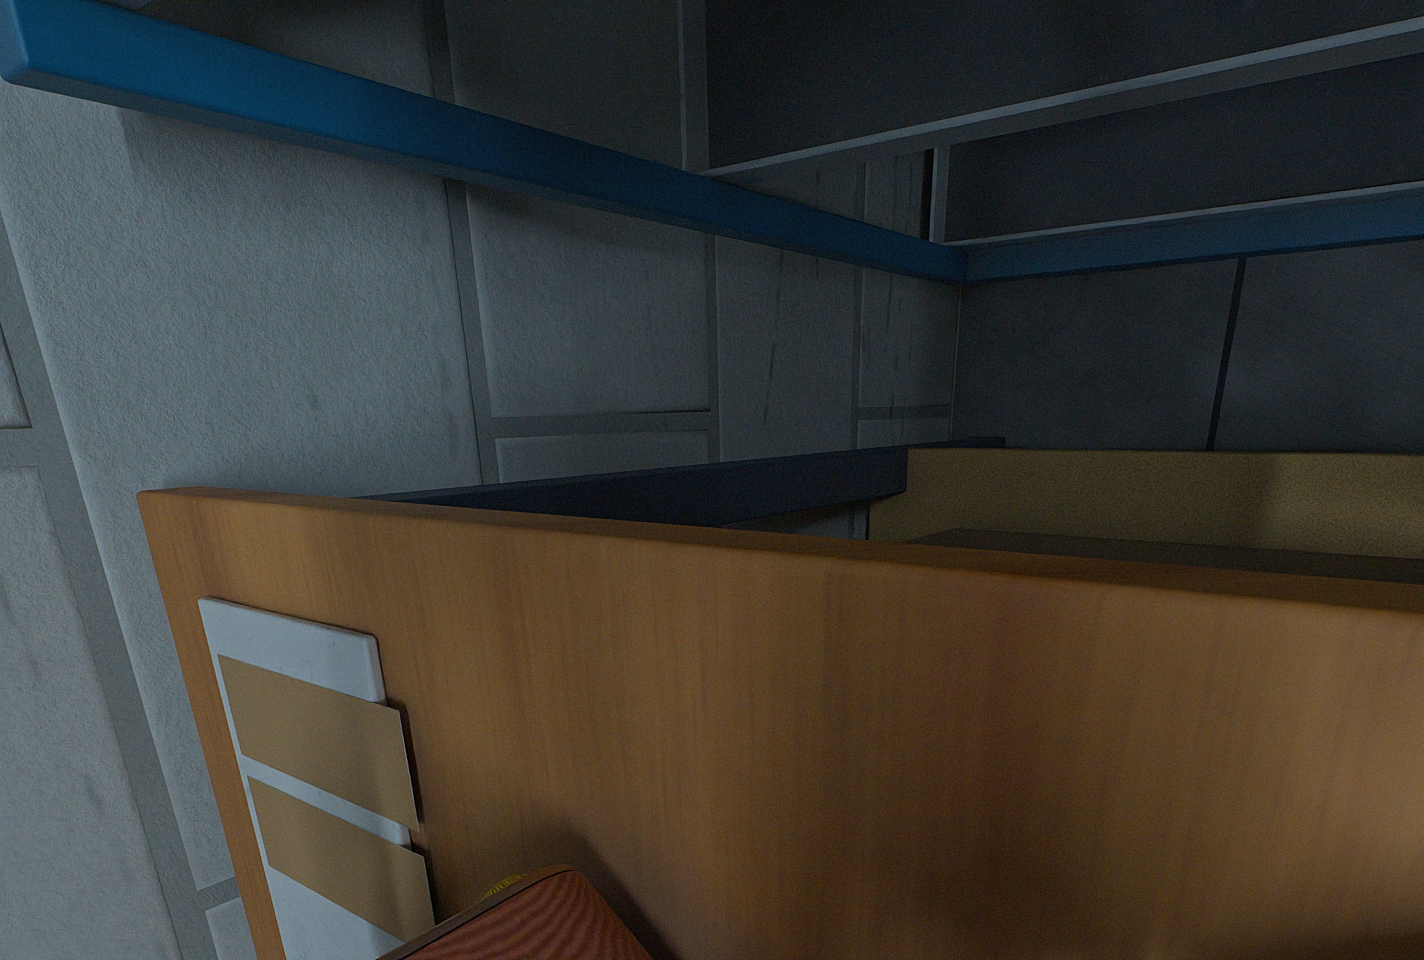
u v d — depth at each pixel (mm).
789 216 602
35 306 355
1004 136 761
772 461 669
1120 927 168
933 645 173
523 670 255
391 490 494
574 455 593
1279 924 150
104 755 409
